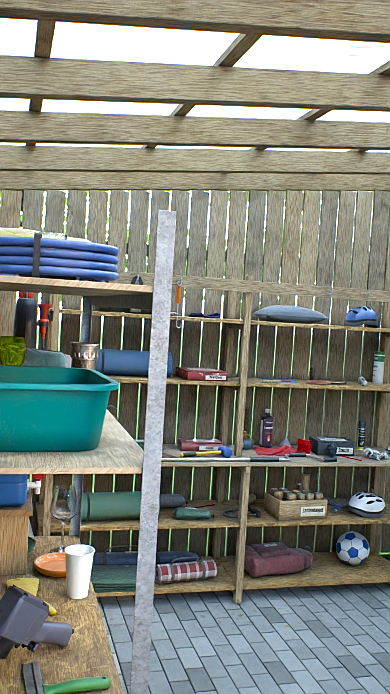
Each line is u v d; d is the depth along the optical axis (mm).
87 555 1985
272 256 4545
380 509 4355
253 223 4495
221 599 4110
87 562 1990
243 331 4138
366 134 3251
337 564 4535
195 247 4405
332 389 4724
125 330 4319
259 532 4649
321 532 4773
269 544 4370
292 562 4281
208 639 3608
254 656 3450
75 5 1594
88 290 1457
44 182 4157
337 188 4663
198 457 4070
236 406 4547
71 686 1502
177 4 1656
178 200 4354
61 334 4218
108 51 2302
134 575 4005
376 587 4445
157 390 1276
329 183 4645
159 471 1287
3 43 2209
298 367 4646
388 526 4910
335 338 4705
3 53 2289
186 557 4099
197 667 3311
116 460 1326
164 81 2322
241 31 1745
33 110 2846
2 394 1312
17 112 2833
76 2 1594
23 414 1332
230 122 3073
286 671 3322
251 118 3097
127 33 2155
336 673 3333
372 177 4726
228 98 2384
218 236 4440
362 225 4703
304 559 4315
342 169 3947
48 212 4150
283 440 4541
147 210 4306
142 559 1289
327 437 4504
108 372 4080
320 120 3186
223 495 4489
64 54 2279
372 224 4727
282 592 4268
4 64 2184
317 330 4664
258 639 3633
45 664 1623
